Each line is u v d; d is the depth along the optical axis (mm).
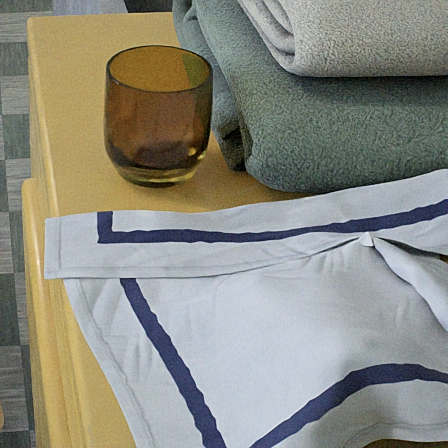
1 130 2581
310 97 730
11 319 1983
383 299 588
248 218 710
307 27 717
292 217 713
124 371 576
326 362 525
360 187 723
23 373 1861
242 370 565
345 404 521
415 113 740
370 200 714
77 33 947
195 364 581
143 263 659
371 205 713
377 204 713
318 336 537
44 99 835
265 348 561
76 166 753
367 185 729
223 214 712
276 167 710
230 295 597
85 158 763
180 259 666
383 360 524
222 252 675
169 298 630
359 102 734
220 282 634
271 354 555
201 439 537
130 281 644
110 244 672
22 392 1820
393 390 523
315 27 716
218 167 767
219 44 787
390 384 522
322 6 730
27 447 1710
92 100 839
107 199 720
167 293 636
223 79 820
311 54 712
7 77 2825
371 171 724
